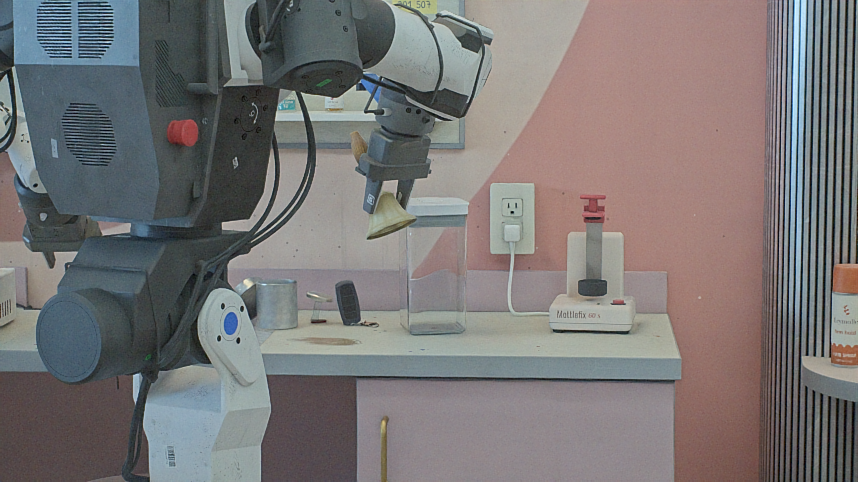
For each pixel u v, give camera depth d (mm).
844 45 2962
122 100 2215
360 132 3172
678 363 2756
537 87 3153
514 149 3169
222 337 2369
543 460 2802
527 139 3165
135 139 2226
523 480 2808
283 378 3171
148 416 2471
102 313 2233
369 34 2279
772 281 3087
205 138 2285
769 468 3125
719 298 3171
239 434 2455
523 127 3163
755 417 3190
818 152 2995
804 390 3048
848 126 2975
